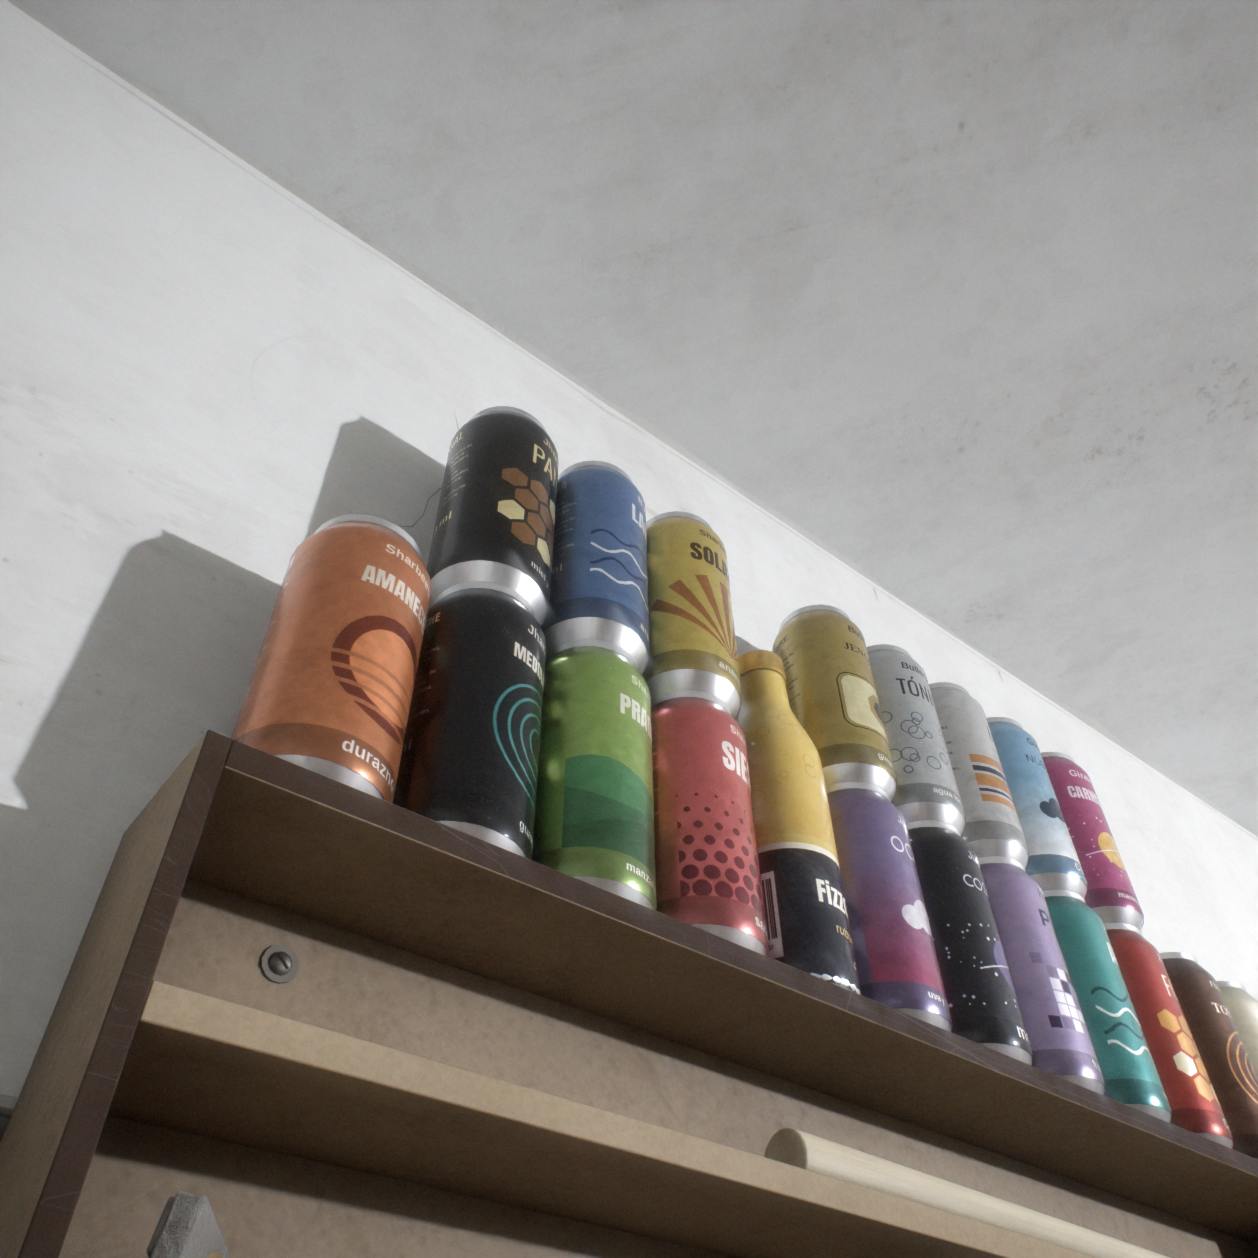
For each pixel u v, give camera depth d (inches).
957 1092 22.16
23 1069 13.48
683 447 35.37
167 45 26.79
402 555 18.99
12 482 18.26
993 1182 24.07
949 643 41.18
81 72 26.20
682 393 34.12
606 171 29.58
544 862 18.08
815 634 28.78
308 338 25.95
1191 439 37.00
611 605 22.41
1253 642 43.60
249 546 20.86
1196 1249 27.79
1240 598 41.98
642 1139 15.02
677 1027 19.87
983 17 28.00
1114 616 42.00
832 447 35.91
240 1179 14.16
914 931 22.70
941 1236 17.77
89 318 21.63
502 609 20.03
